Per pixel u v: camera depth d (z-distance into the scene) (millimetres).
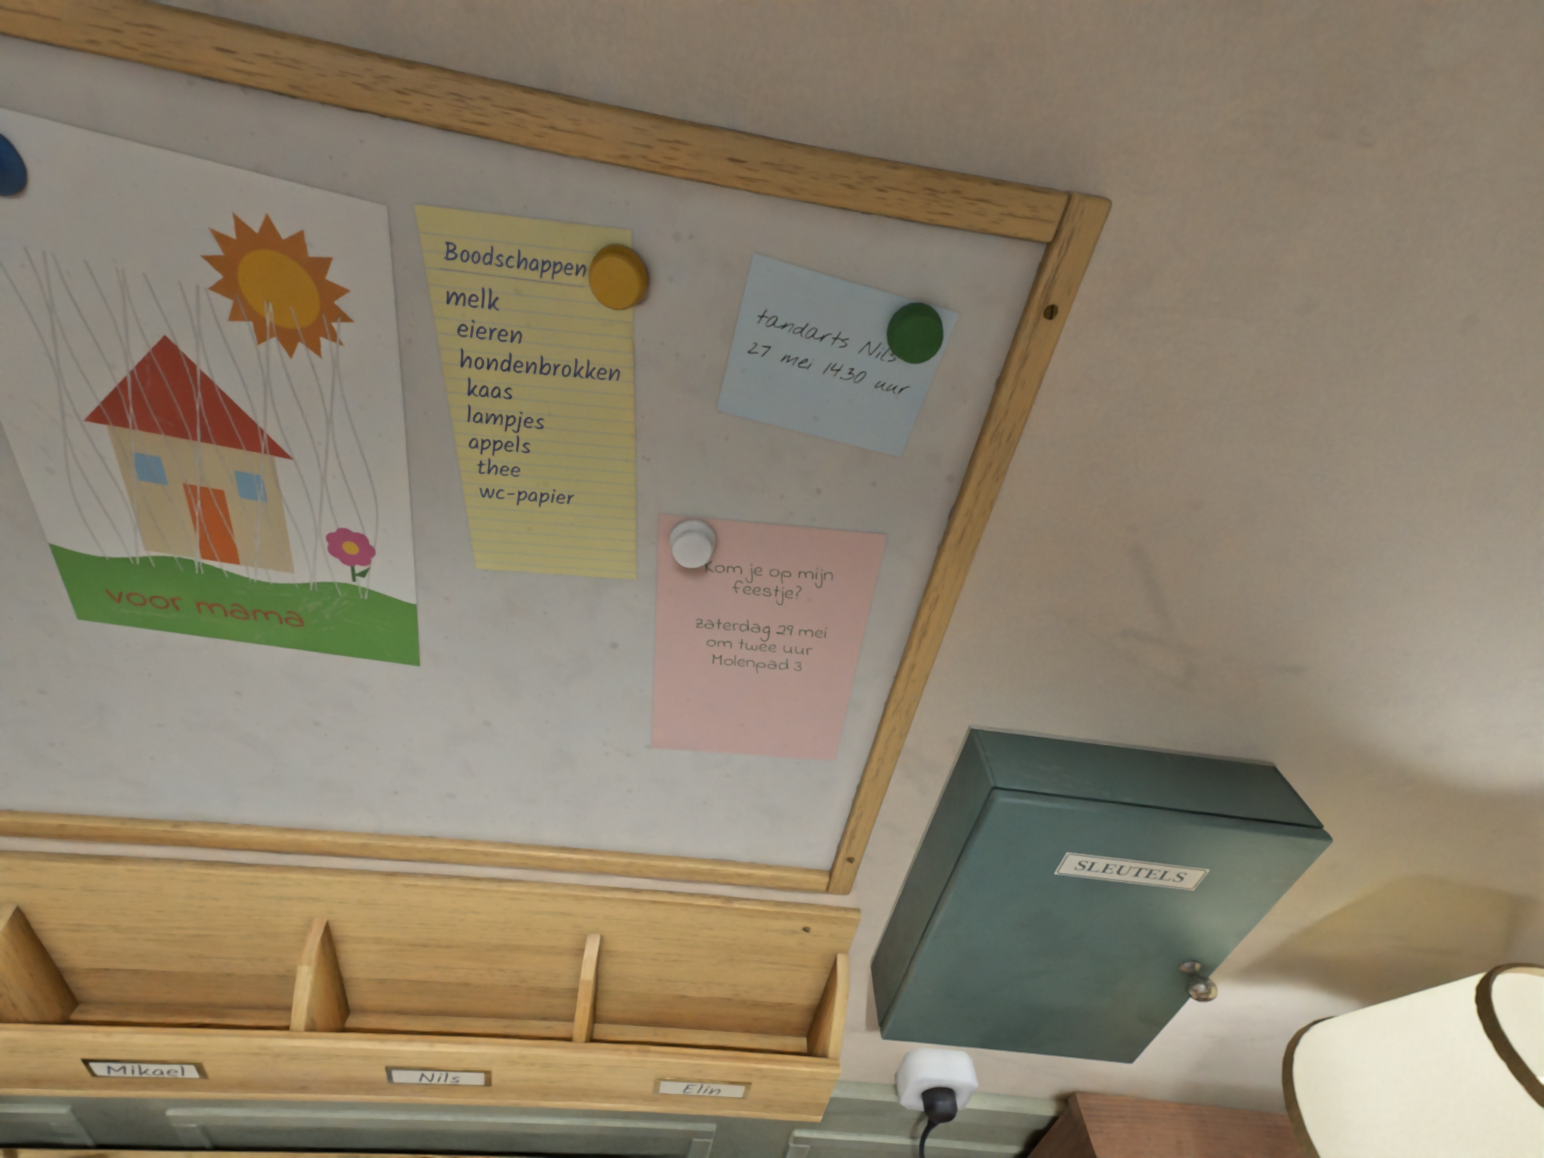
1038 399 433
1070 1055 719
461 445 433
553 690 541
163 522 460
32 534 464
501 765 584
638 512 459
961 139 361
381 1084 710
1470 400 439
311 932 681
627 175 358
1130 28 340
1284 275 399
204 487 447
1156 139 363
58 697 537
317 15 335
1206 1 336
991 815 528
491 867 673
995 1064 885
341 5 333
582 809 615
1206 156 368
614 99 351
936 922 602
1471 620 526
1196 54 346
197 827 609
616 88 349
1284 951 753
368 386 413
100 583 484
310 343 400
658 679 536
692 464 441
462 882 671
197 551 472
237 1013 764
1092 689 560
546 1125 945
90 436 429
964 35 340
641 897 685
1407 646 539
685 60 343
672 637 514
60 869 640
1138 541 488
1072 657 543
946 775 613
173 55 327
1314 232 388
